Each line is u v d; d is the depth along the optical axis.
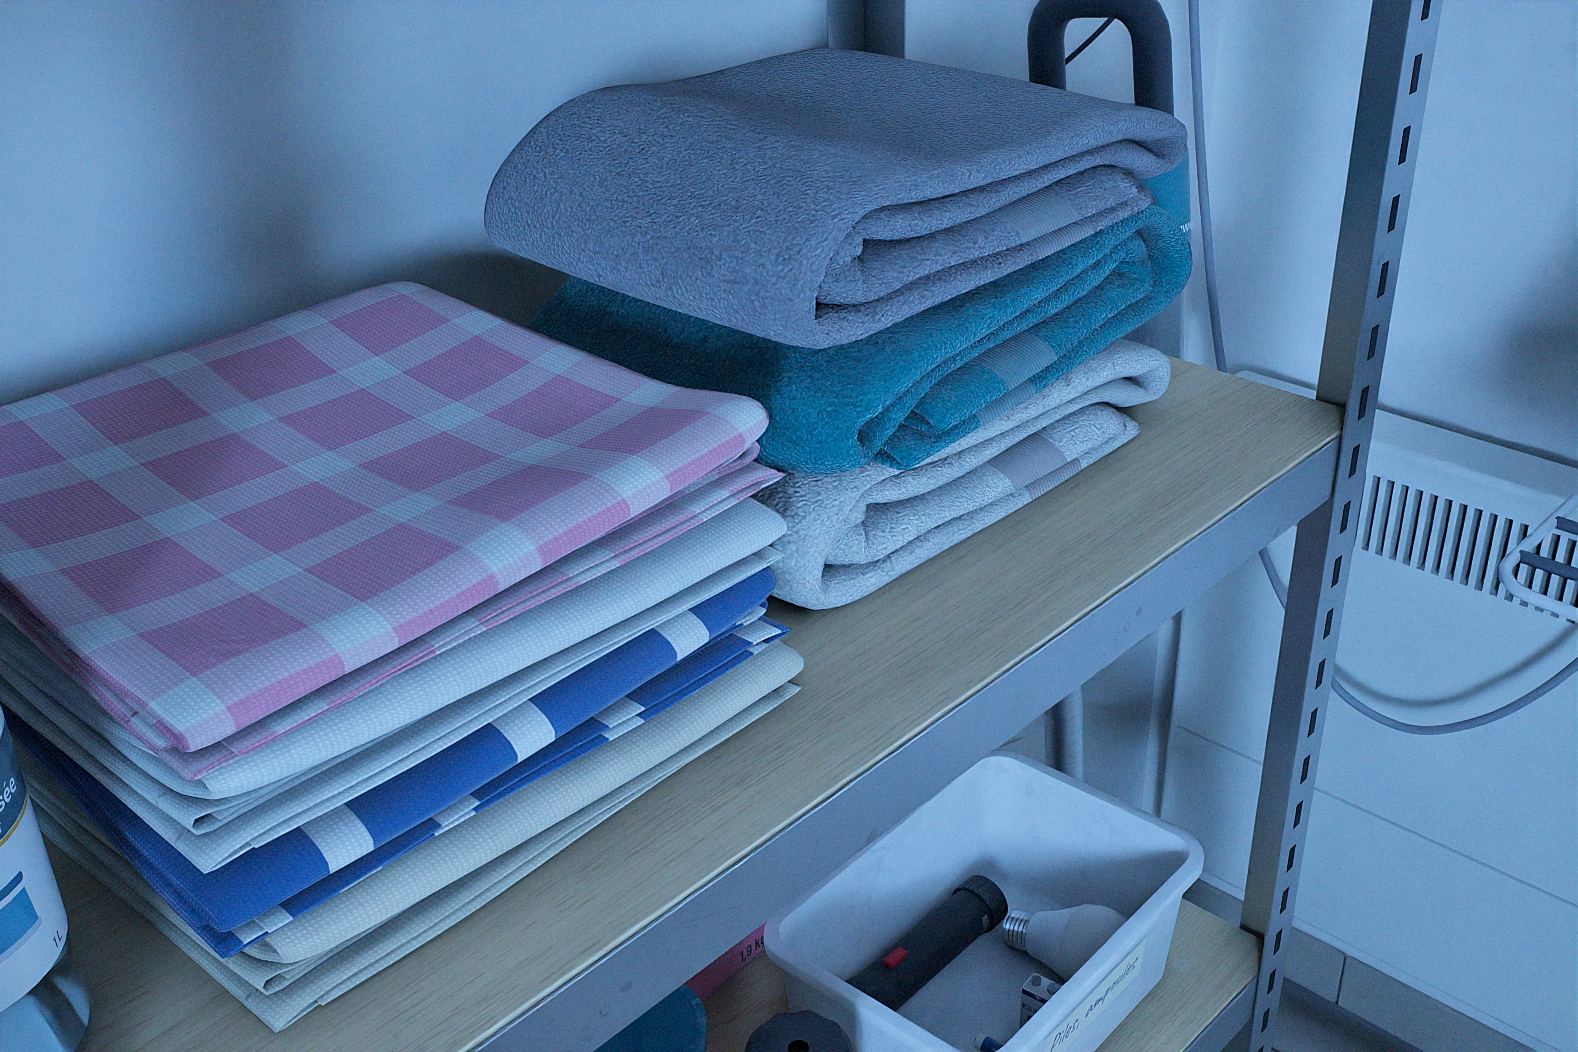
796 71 0.954
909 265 0.774
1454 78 1.392
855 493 0.803
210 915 0.564
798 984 1.076
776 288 0.731
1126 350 0.956
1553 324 1.413
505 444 0.705
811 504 0.803
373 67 0.897
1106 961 1.049
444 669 0.604
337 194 0.906
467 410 0.739
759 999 1.178
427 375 0.769
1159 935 1.138
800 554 0.798
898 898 1.190
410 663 0.589
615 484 0.642
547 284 1.036
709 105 0.848
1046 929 1.170
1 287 0.790
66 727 0.613
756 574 0.716
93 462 0.693
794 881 0.702
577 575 0.638
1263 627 1.620
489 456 0.694
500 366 0.770
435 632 0.601
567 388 0.745
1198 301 1.647
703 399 0.702
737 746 0.731
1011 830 1.253
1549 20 1.324
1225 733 1.703
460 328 0.799
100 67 0.790
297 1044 0.589
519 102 0.975
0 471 0.681
